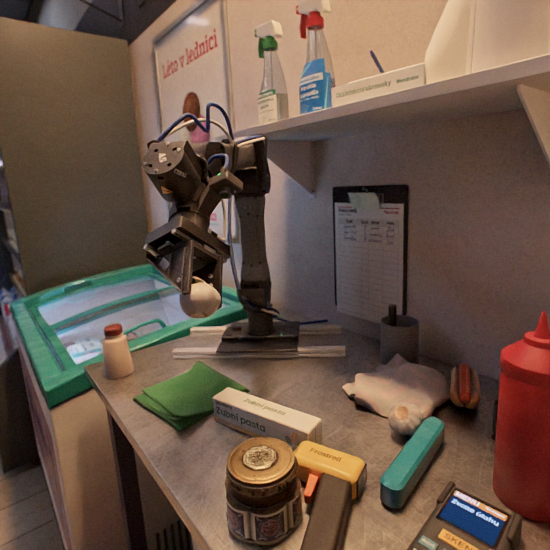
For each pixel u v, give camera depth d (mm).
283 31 1076
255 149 826
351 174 971
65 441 935
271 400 724
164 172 507
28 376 1396
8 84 1614
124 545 1065
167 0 1568
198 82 1469
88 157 1838
